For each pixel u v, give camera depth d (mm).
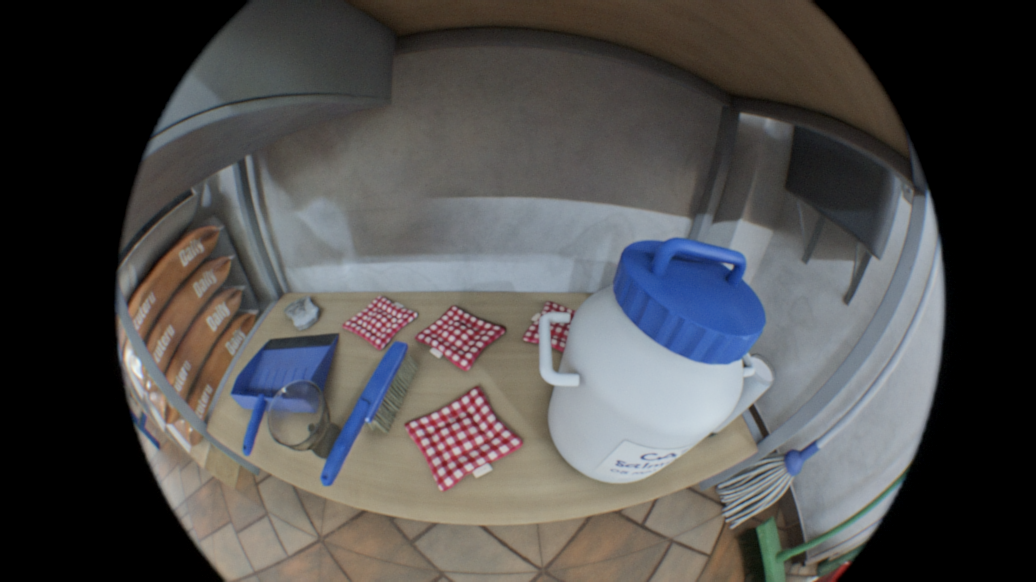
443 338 509
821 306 368
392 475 287
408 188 507
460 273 663
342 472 267
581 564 336
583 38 284
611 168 523
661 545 350
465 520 255
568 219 598
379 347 466
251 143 171
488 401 415
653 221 613
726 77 251
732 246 553
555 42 290
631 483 308
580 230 618
